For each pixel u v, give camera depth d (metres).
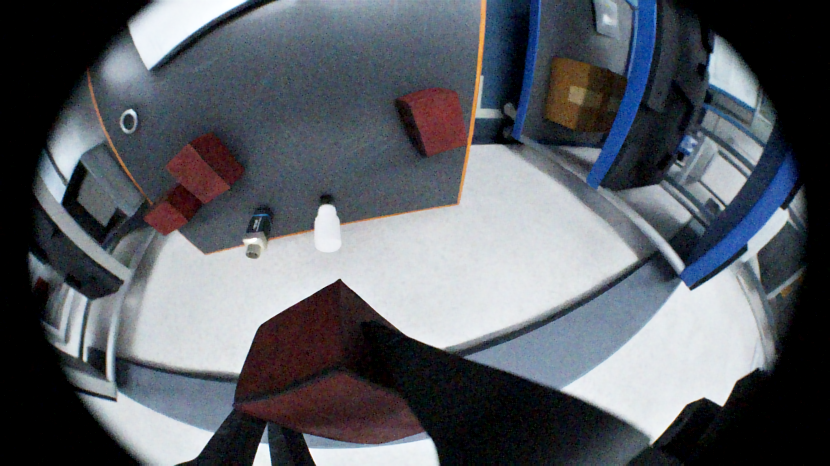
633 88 0.181
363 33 0.115
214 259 0.349
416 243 0.377
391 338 0.054
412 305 0.294
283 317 0.070
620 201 0.344
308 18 0.082
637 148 0.280
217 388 0.151
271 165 0.214
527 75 0.412
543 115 0.540
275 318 0.072
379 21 0.106
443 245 0.373
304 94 0.158
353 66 0.147
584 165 0.642
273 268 0.338
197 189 0.154
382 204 0.327
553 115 0.502
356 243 0.379
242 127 0.160
